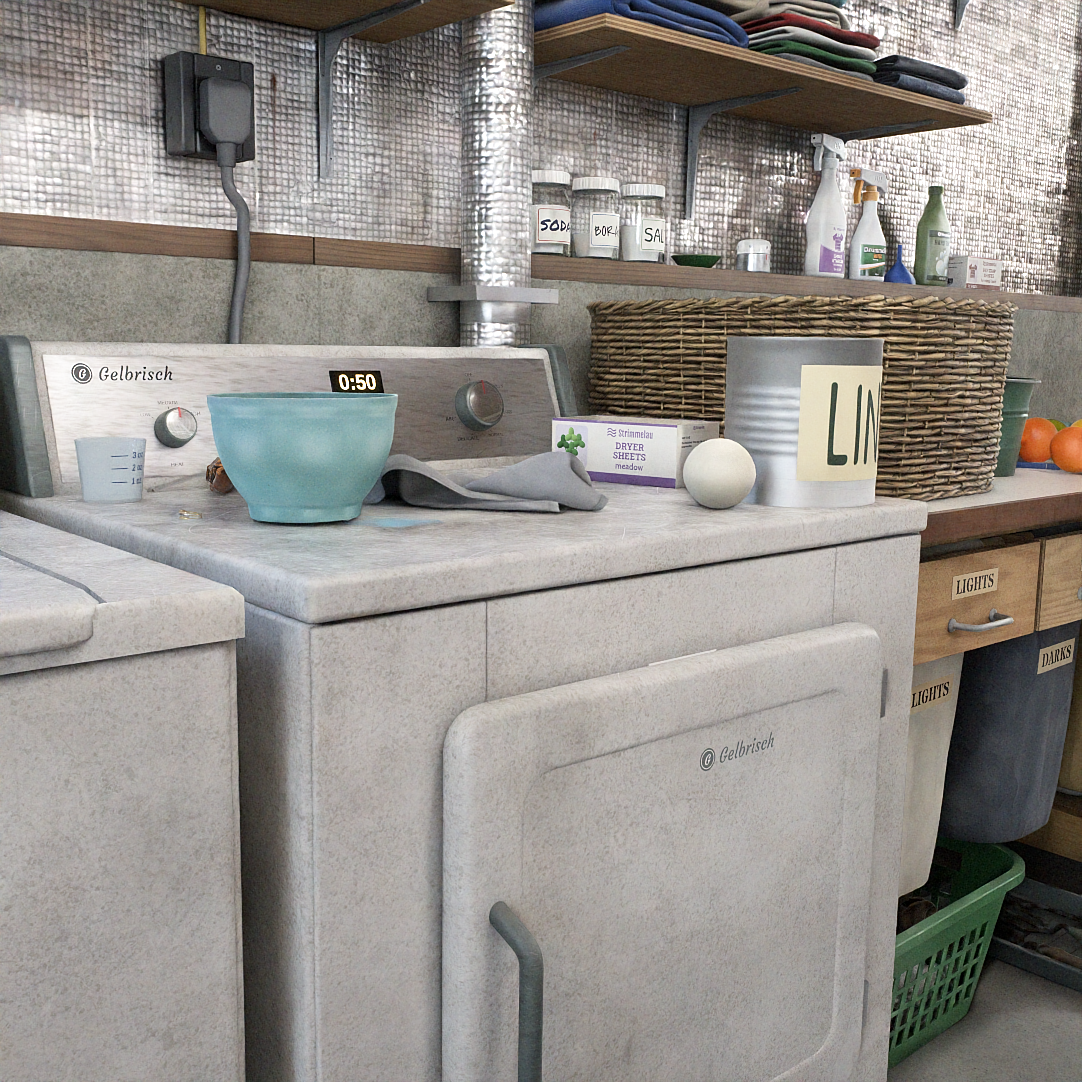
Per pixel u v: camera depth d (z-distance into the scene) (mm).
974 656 1839
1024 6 2925
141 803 750
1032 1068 1863
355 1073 883
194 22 1621
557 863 947
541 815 929
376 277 1717
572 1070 988
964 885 2093
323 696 826
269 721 859
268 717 860
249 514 1102
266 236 1614
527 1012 886
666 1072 1067
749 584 1107
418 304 1769
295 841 846
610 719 961
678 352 1678
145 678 741
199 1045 797
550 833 938
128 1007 761
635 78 2007
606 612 992
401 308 1751
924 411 1532
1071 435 1949
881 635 1256
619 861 993
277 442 991
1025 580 1665
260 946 901
